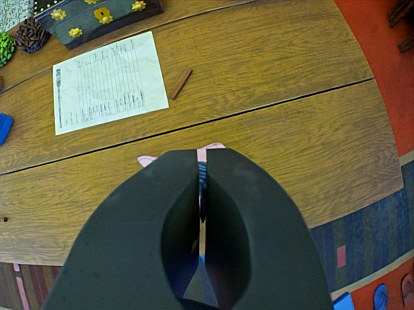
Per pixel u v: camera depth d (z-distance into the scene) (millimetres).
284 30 250
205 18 290
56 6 258
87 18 295
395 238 556
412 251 484
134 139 297
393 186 167
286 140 234
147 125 294
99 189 302
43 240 319
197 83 281
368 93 197
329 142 213
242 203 56
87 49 346
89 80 334
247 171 72
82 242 56
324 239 723
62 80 352
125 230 57
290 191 223
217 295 92
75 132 328
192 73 285
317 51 230
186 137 275
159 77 299
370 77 197
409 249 497
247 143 250
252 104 254
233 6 279
